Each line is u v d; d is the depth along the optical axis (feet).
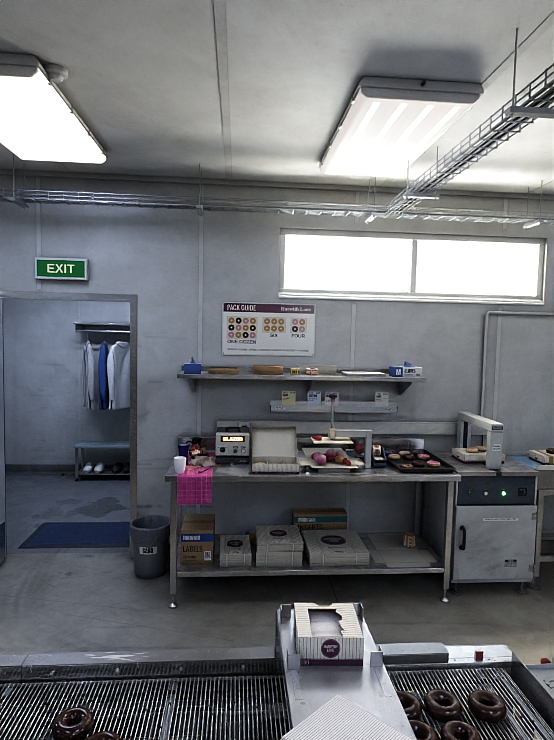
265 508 14.038
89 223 13.137
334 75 7.750
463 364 14.197
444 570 11.917
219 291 13.522
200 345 13.576
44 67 7.637
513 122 6.982
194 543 11.776
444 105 8.026
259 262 13.552
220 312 13.563
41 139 9.885
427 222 13.834
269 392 13.819
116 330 20.506
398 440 13.968
